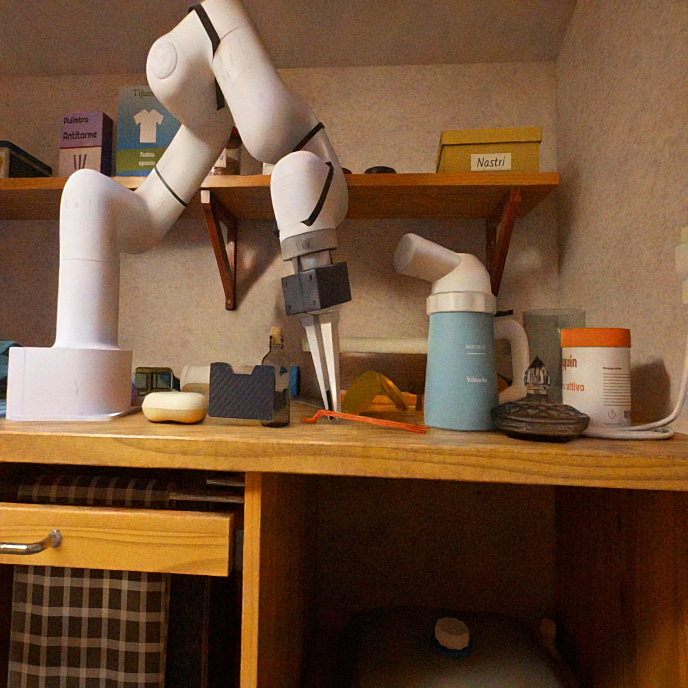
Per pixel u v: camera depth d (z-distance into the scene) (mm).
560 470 452
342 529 1009
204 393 801
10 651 667
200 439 481
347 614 1000
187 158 730
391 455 465
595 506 801
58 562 498
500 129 877
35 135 1139
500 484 989
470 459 459
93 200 620
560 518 948
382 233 1061
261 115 563
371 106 1078
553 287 1026
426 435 529
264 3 975
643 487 445
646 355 693
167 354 1086
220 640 898
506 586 978
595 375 594
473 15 975
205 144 718
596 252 851
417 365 1040
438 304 596
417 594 991
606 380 589
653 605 635
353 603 1000
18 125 1144
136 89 1013
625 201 754
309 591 892
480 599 980
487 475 457
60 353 584
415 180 860
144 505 661
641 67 712
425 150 1063
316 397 1054
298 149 597
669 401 639
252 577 489
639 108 717
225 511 583
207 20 583
